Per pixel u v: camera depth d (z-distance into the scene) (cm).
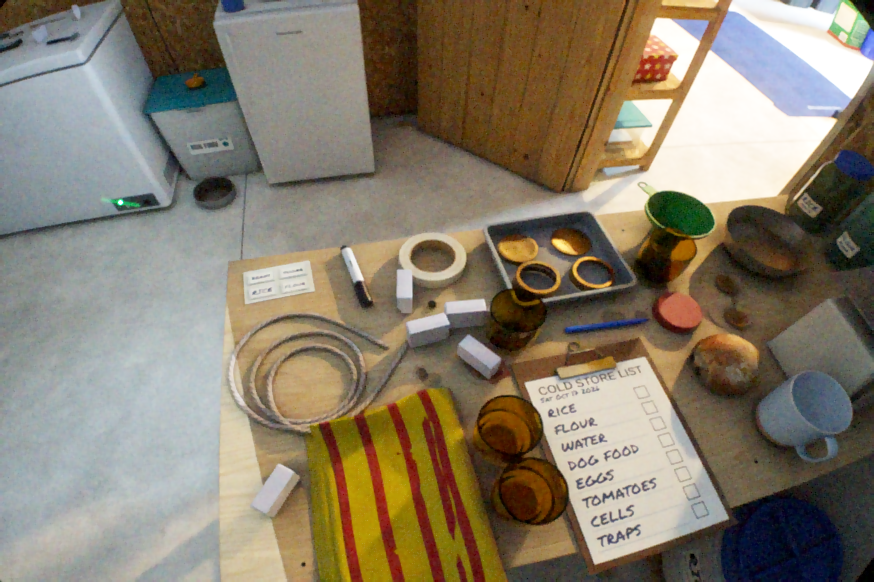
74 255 185.0
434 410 58.1
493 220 199.9
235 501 53.2
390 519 51.9
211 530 124.0
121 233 192.8
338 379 63.2
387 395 61.9
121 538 120.9
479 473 55.9
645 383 63.0
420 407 58.6
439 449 55.8
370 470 55.3
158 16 176.4
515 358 65.5
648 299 72.2
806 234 74.8
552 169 202.2
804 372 53.7
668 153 232.7
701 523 51.6
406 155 226.3
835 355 54.7
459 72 195.4
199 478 132.8
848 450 56.7
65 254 185.3
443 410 58.0
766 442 58.0
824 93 285.8
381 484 54.4
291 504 53.2
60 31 141.4
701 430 59.2
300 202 205.0
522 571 119.7
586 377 63.5
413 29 206.6
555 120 183.0
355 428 56.5
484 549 48.0
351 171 208.8
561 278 74.1
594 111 173.3
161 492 129.7
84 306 169.4
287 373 63.6
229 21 141.0
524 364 64.7
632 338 67.8
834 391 53.3
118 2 158.3
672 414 60.2
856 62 339.3
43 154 159.3
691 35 330.2
